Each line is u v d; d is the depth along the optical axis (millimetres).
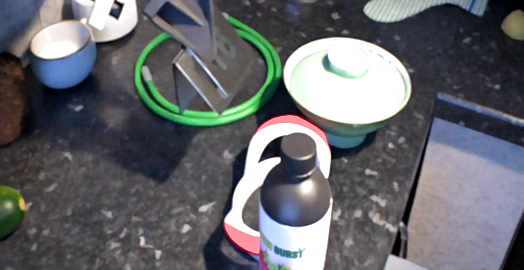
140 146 690
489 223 885
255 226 606
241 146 694
